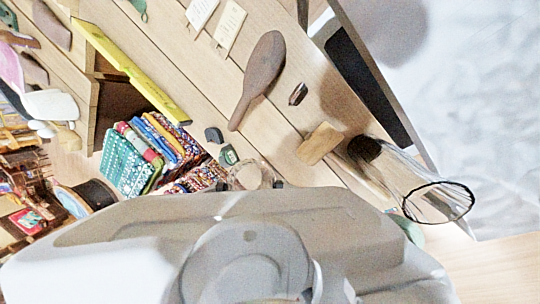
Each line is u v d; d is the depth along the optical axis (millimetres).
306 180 403
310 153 301
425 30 297
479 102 316
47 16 439
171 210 84
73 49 506
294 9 890
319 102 313
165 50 365
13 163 2587
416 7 287
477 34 277
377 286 54
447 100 332
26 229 3659
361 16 317
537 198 326
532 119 300
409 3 288
